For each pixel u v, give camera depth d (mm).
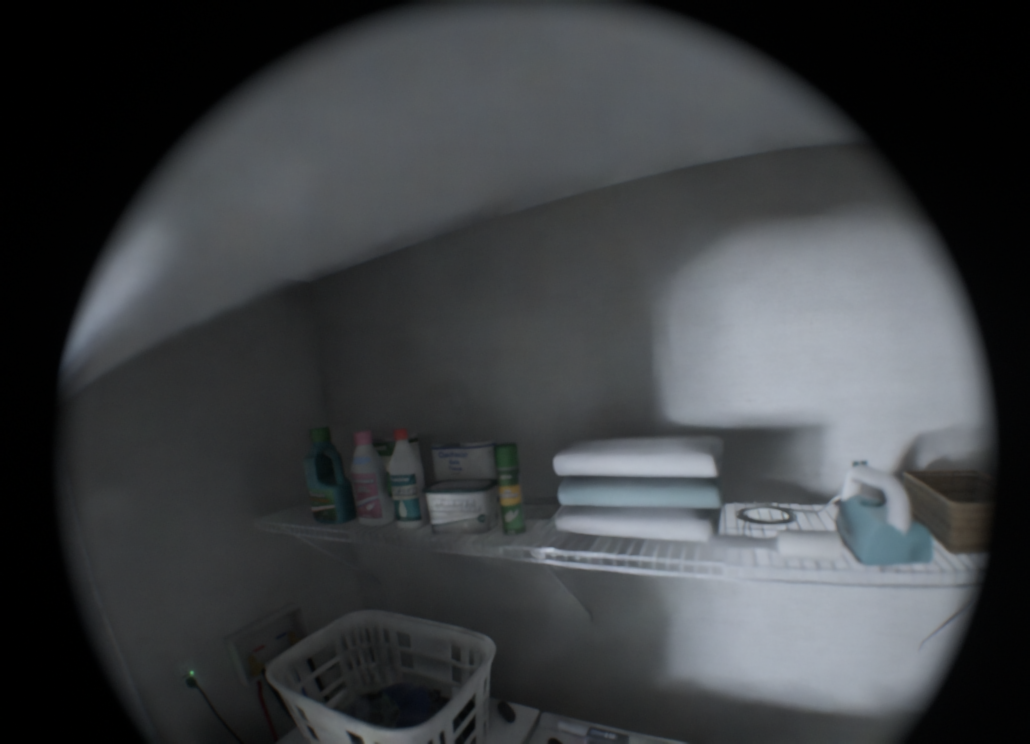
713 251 956
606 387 1137
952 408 791
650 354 1070
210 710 1156
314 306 1561
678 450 808
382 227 216
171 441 1111
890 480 607
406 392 1442
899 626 917
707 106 130
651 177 978
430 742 1072
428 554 1548
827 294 869
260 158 116
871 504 674
